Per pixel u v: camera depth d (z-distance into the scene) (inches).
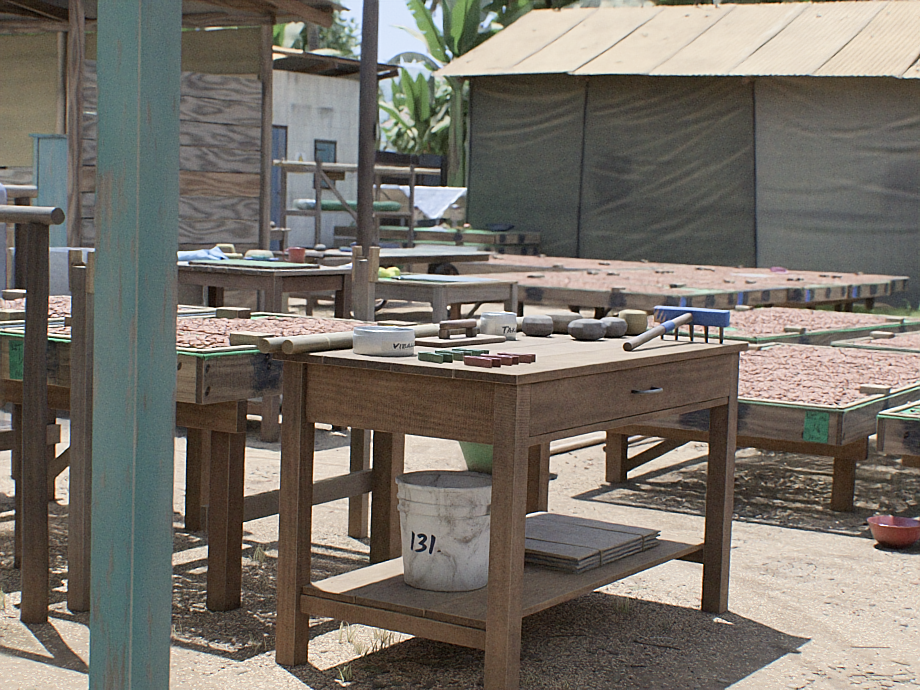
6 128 559.67
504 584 146.86
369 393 154.81
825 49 794.49
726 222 810.68
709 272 701.30
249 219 495.80
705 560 187.28
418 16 1158.26
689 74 794.14
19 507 196.76
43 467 172.02
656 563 177.61
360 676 157.90
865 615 188.46
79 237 436.71
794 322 406.44
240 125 502.88
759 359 305.36
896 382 274.31
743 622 183.34
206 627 173.69
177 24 98.35
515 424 145.45
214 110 479.08
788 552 221.41
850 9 844.56
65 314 213.26
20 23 569.46
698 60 814.39
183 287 330.85
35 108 551.72
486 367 148.23
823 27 828.78
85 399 176.53
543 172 864.36
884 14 827.65
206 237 480.24
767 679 161.57
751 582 202.98
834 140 778.56
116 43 96.86
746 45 823.84
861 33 808.40
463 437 149.40
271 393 179.89
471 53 903.91
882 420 232.67
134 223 96.91
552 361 156.26
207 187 478.97
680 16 889.94
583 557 169.84
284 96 868.66
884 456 311.10
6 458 275.64
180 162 468.69
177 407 179.84
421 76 1334.69
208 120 477.21
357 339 156.77
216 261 312.58
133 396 97.75
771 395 248.84
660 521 239.93
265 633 172.09
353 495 203.38
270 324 201.42
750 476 282.72
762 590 198.95
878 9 835.32
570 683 157.93
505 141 875.79
